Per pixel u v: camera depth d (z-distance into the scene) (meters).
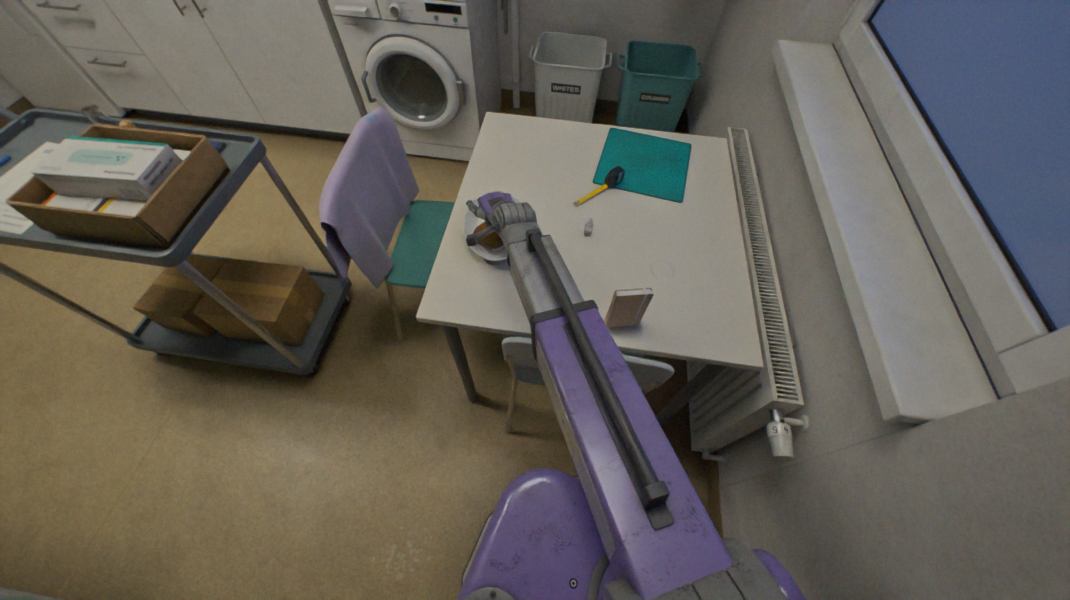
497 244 1.027
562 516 0.526
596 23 2.175
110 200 0.956
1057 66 0.666
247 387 1.616
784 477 1.022
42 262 1.912
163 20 1.899
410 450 1.504
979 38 0.808
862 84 1.128
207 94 2.213
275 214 2.100
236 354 1.575
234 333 1.567
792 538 0.959
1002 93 0.749
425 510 1.401
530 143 1.311
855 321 0.797
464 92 1.958
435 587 1.288
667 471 0.417
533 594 0.483
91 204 0.949
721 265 1.067
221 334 1.619
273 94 2.150
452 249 1.076
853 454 0.809
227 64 2.042
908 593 0.656
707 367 1.066
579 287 1.021
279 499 1.410
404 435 1.532
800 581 0.912
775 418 0.967
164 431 1.521
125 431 1.518
